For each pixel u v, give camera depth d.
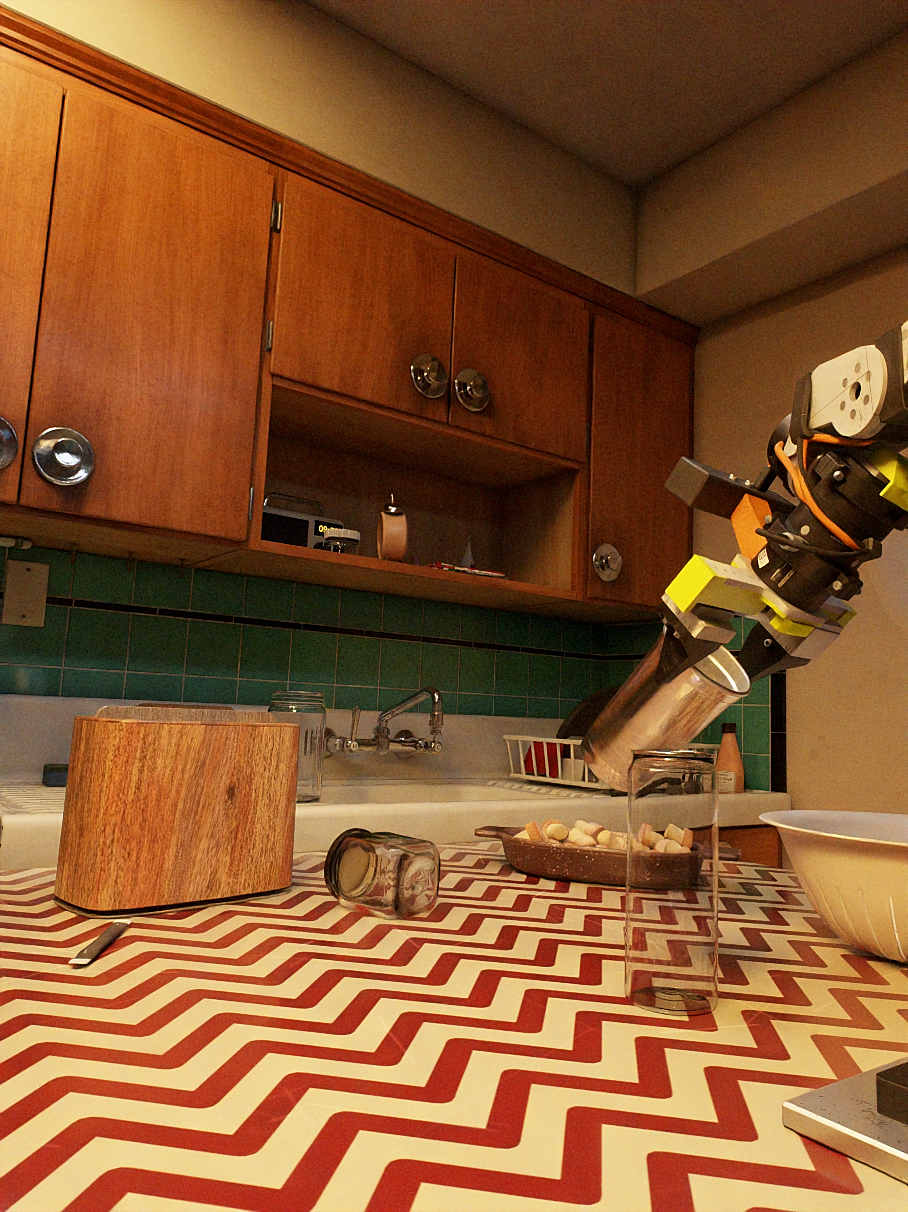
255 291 1.515
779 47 1.670
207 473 1.438
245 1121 0.371
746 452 2.088
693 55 1.699
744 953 0.682
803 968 0.647
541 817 1.454
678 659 0.608
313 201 1.599
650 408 2.116
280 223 1.557
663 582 2.094
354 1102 0.393
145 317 1.397
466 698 2.093
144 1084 0.402
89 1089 0.394
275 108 1.556
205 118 1.487
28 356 1.288
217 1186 0.320
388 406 1.664
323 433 1.816
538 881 0.942
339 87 1.641
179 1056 0.435
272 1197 0.314
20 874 0.856
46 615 1.554
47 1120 0.364
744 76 1.748
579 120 1.899
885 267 1.855
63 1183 0.317
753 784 1.961
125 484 1.357
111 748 0.716
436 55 1.729
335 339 1.603
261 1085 0.406
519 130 1.913
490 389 1.817
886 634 1.764
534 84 1.797
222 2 1.510
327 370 1.588
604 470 2.002
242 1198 0.313
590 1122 0.384
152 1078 0.408
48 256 1.317
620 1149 0.361
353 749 1.718
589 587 1.945
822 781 1.839
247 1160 0.339
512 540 2.151
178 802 0.741
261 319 1.518
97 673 1.597
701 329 2.243
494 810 1.397
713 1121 0.390
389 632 1.980
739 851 0.944
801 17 1.597
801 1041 0.495
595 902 0.847
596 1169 0.344
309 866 0.969
